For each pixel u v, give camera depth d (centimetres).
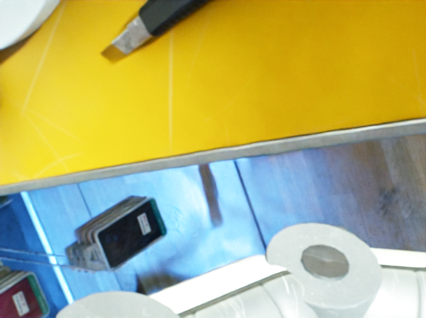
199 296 13.9
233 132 37.8
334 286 14.8
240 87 36.3
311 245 15.3
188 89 38.1
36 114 45.2
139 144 41.7
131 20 38.0
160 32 35.9
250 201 190.3
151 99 39.7
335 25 32.2
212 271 14.7
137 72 39.4
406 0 30.0
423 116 32.0
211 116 38.1
